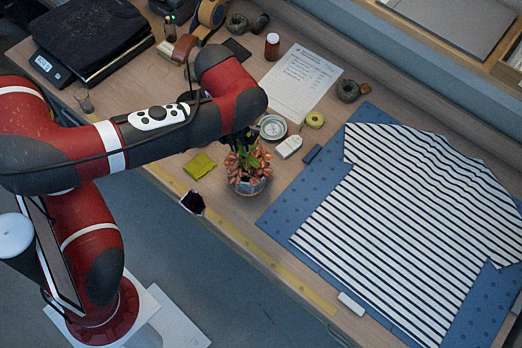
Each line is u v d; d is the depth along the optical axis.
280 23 1.699
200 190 1.363
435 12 1.100
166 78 1.548
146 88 1.524
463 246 1.322
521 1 1.111
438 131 1.516
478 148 1.494
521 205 1.400
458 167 1.441
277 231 1.312
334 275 1.255
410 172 1.425
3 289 2.068
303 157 1.437
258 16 1.709
